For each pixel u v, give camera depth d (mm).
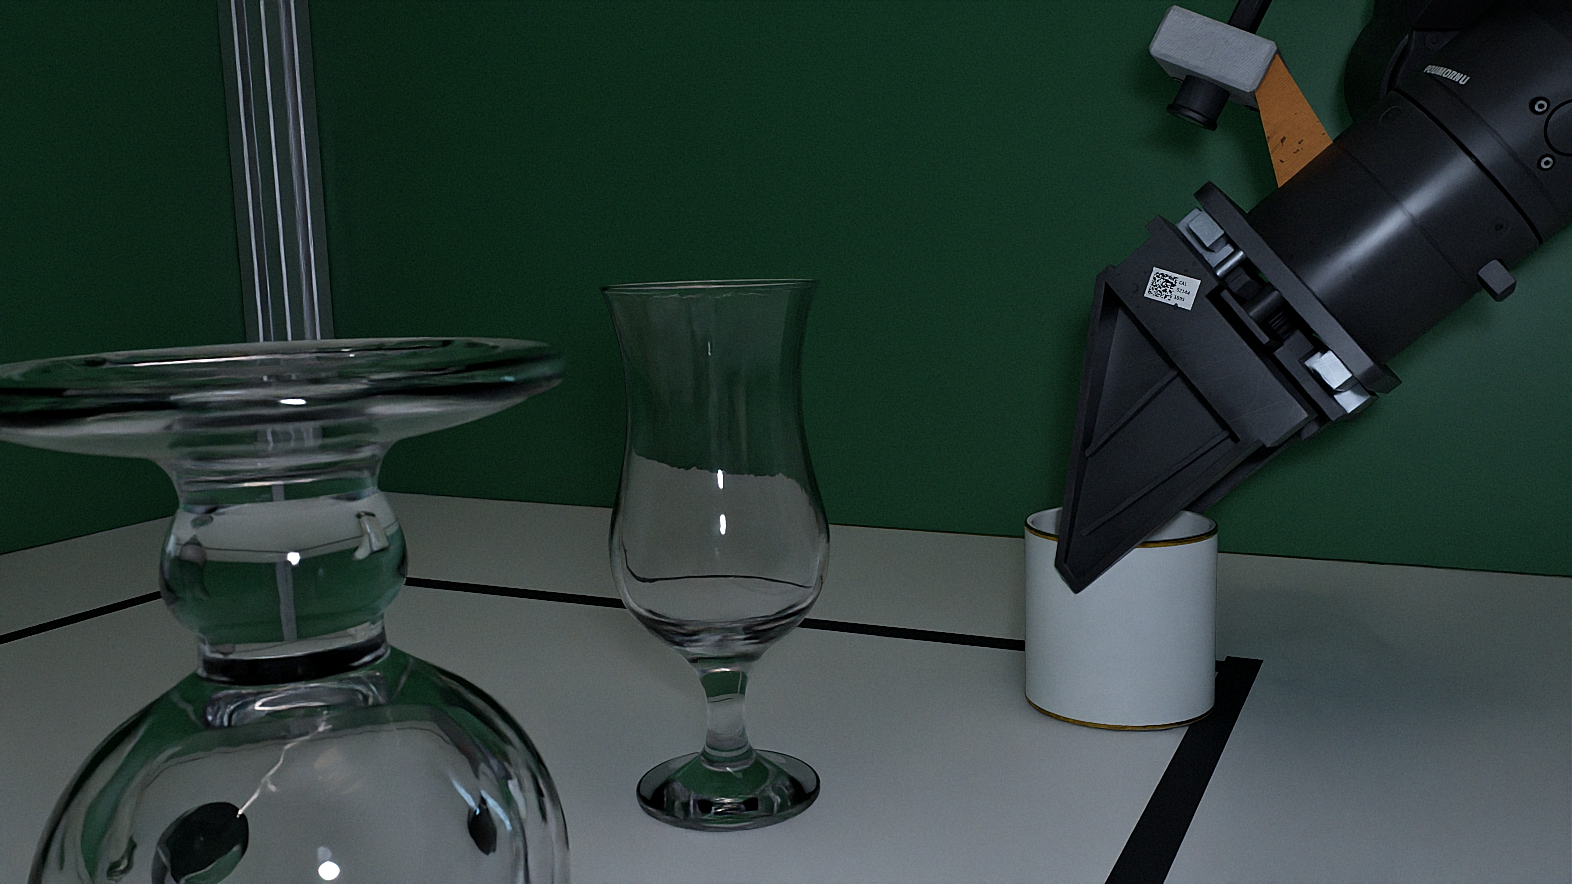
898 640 523
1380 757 393
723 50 733
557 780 394
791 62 716
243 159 849
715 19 732
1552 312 576
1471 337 591
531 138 797
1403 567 613
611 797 381
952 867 332
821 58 708
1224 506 649
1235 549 649
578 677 489
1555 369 578
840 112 708
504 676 493
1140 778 383
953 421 704
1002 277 681
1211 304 370
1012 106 667
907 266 703
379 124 847
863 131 703
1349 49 596
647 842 351
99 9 769
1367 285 378
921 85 686
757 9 720
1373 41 451
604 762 407
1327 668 475
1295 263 384
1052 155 661
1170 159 637
